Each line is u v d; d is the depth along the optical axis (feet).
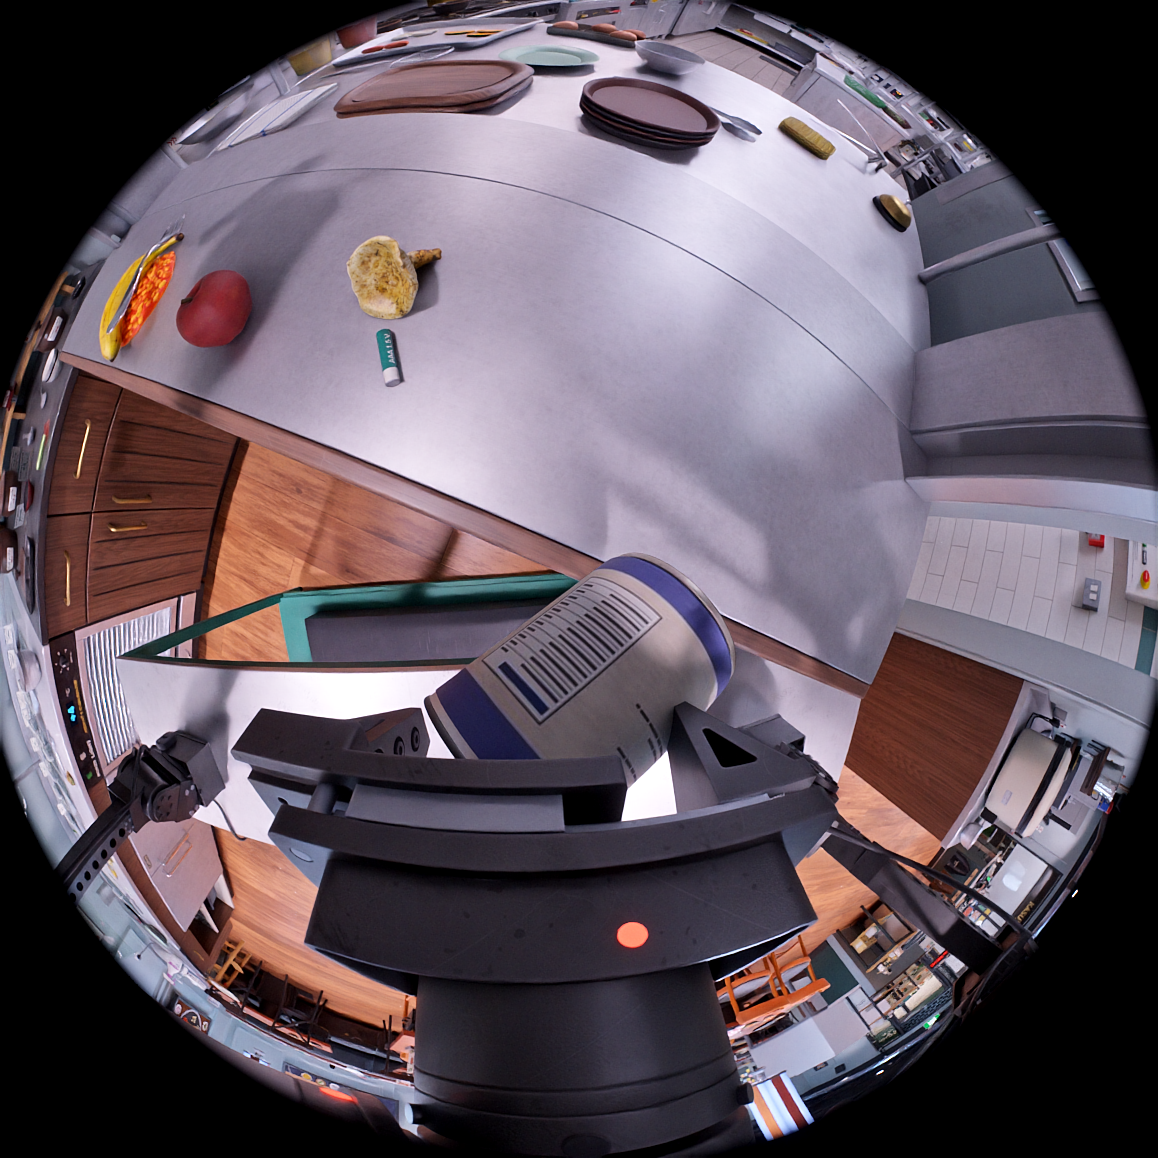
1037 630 1.950
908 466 0.921
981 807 2.123
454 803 0.193
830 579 0.921
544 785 0.203
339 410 0.698
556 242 0.697
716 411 0.811
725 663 0.435
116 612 1.656
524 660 0.398
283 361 0.650
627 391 0.779
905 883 0.562
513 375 0.743
